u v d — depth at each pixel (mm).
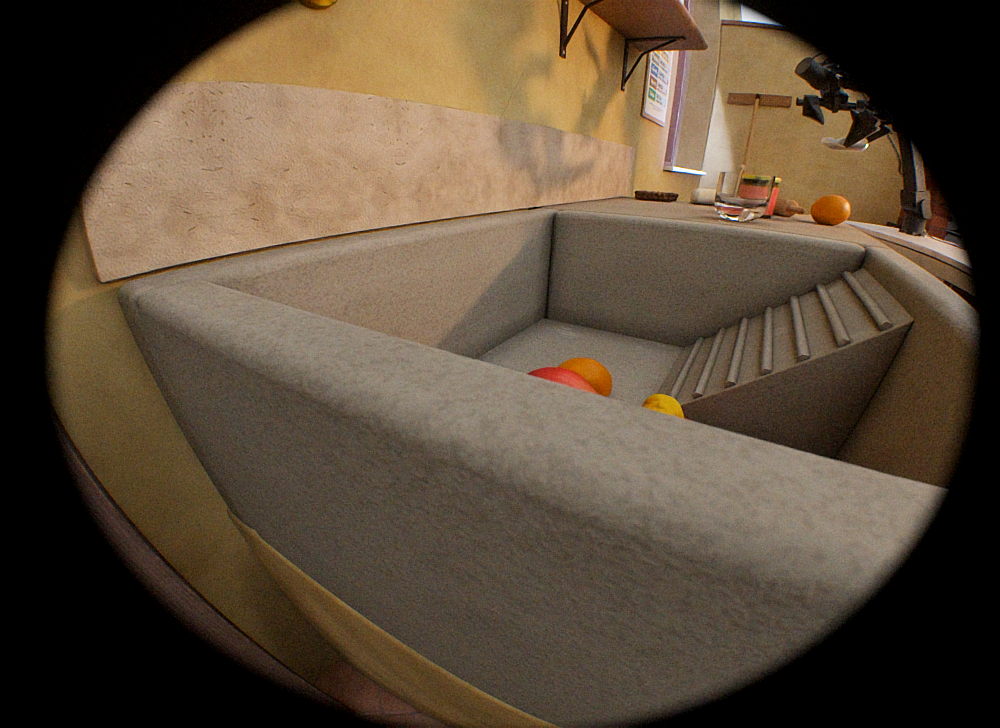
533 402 119
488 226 528
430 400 120
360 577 221
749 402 395
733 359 451
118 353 275
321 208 371
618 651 115
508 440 104
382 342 157
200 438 275
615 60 857
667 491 87
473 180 548
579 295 713
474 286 542
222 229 300
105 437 278
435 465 114
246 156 295
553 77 667
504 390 125
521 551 113
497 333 636
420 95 445
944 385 212
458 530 126
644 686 120
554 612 122
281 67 304
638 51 957
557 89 691
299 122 321
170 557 345
